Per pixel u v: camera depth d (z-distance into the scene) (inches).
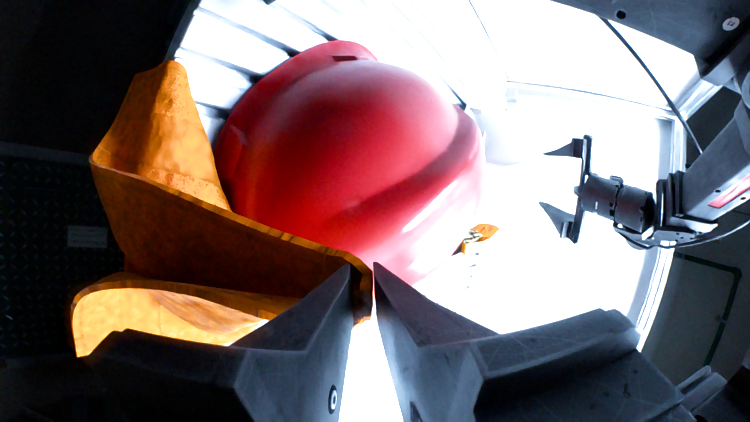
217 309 5.18
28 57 12.58
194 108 6.33
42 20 12.42
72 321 3.96
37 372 16.30
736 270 27.85
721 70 2.63
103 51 19.35
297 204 6.55
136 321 5.98
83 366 21.91
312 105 7.00
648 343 41.03
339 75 7.69
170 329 7.02
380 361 19.93
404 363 2.33
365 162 6.55
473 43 21.34
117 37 20.13
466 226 8.60
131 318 5.83
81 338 4.39
